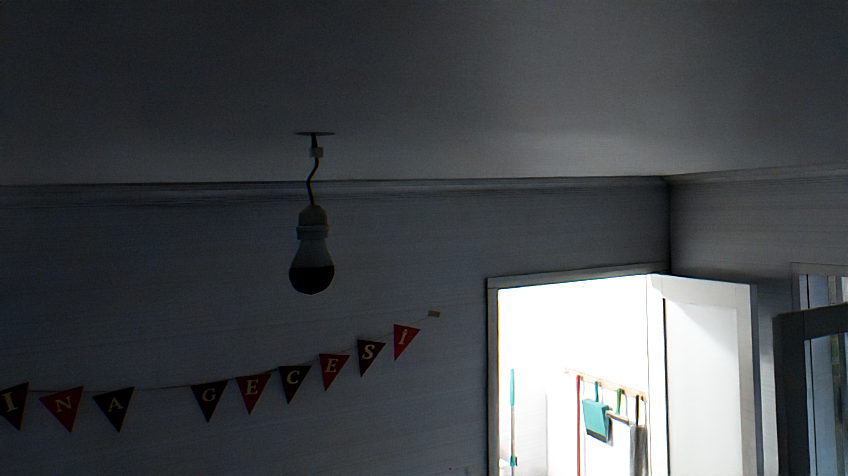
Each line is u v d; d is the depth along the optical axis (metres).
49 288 2.670
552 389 5.229
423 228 3.443
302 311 3.123
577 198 3.910
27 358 2.617
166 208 2.893
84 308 2.720
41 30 0.492
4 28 0.483
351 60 0.628
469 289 3.535
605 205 4.001
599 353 4.760
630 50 0.628
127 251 2.809
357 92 0.801
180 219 2.915
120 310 2.779
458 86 0.785
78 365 2.693
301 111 0.938
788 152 2.276
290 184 3.066
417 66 0.665
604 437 4.578
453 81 0.752
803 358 2.241
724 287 3.594
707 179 3.921
